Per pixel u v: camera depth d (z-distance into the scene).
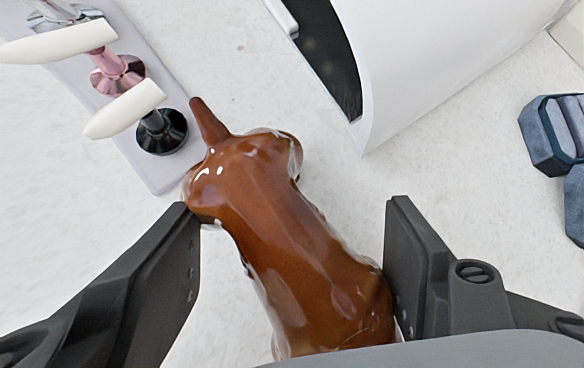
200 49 0.186
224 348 0.131
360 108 0.187
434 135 0.193
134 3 0.190
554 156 0.184
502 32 0.168
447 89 0.179
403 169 0.180
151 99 0.129
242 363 0.131
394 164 0.180
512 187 0.189
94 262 0.136
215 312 0.135
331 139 0.179
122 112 0.123
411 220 0.101
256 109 0.178
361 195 0.169
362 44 0.115
